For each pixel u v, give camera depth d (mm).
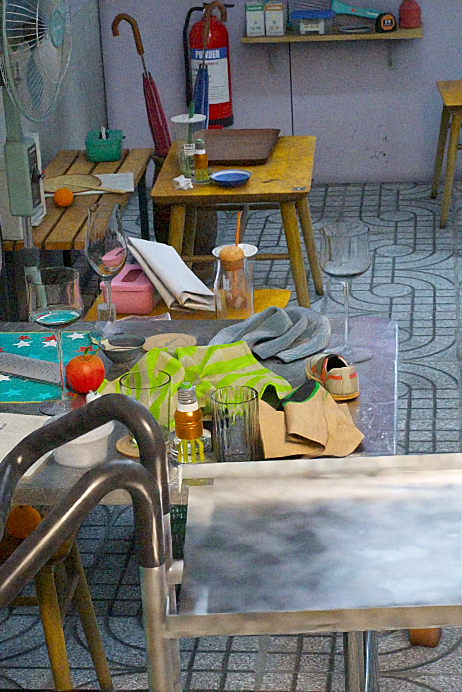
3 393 2618
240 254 3419
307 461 1890
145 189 5338
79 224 4661
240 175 4618
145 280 3641
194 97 5283
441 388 4470
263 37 6037
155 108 5228
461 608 1574
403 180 6370
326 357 2566
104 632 3377
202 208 5096
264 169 4721
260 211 6107
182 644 3318
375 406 2498
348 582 1664
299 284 4620
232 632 1586
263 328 2724
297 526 1782
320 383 2570
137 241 3655
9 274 4692
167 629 1586
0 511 1777
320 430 2317
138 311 3637
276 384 2579
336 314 5047
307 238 5111
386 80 6242
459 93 5801
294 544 1744
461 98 5728
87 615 3067
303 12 6056
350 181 6395
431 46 6178
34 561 1571
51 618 2827
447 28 6149
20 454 1884
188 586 1673
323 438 2311
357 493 1849
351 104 6288
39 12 3906
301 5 6135
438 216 5936
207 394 2388
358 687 2409
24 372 2669
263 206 5079
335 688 3143
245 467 1893
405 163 6346
